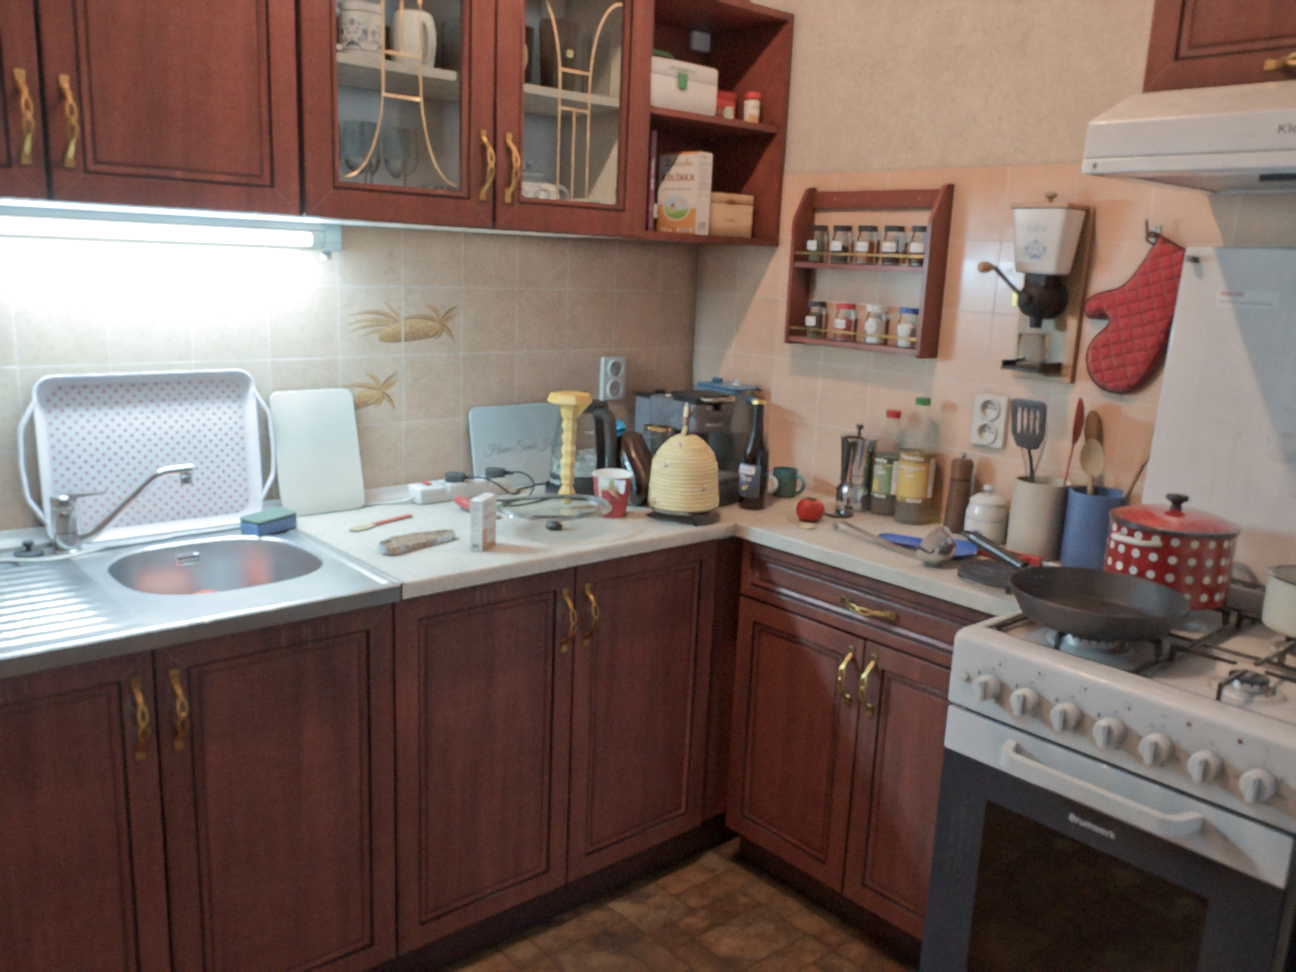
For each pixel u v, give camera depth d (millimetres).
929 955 1758
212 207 1777
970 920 1689
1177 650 1555
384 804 1924
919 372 2441
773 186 2686
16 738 1503
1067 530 2087
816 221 2616
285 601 1709
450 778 2018
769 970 2178
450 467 2542
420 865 2009
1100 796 1441
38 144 1596
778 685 2353
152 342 2049
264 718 1745
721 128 2613
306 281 2225
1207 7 1623
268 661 1731
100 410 2004
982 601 1910
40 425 1936
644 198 2401
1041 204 2068
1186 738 1399
